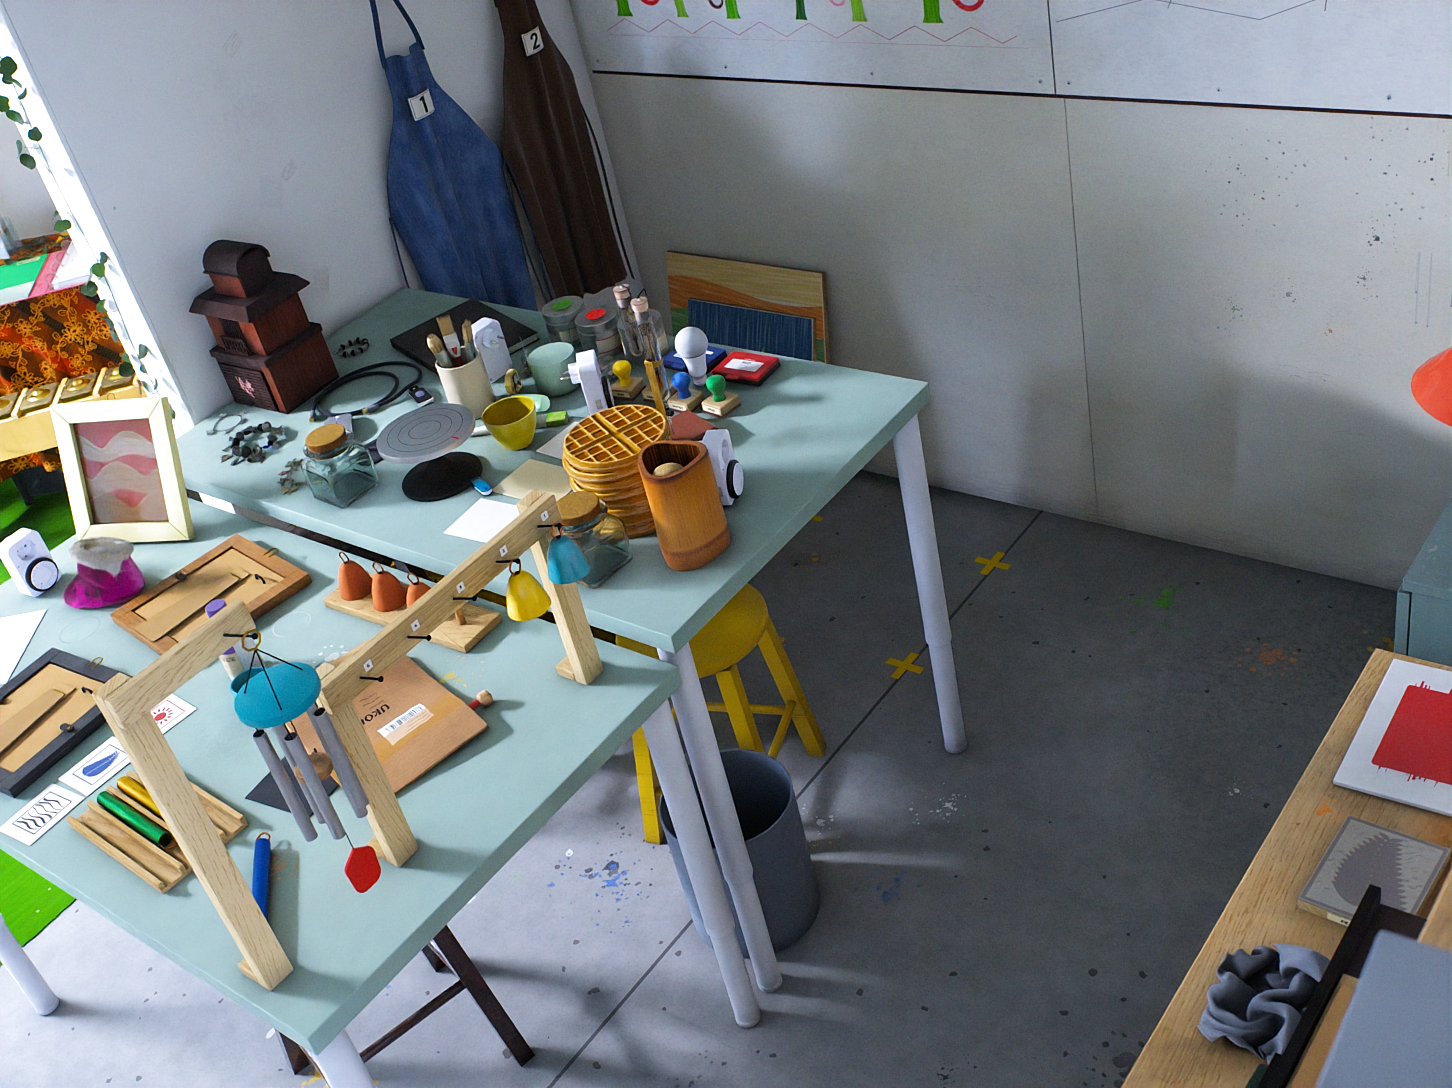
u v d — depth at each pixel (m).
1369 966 0.668
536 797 2.166
